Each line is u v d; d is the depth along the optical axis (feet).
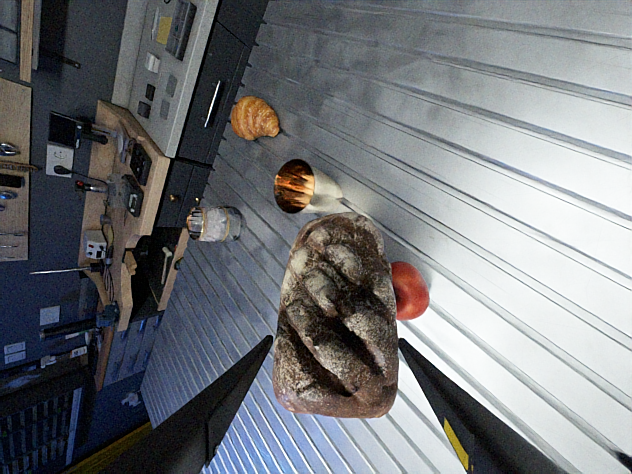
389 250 1.001
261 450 1.528
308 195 1.185
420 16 0.942
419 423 0.930
